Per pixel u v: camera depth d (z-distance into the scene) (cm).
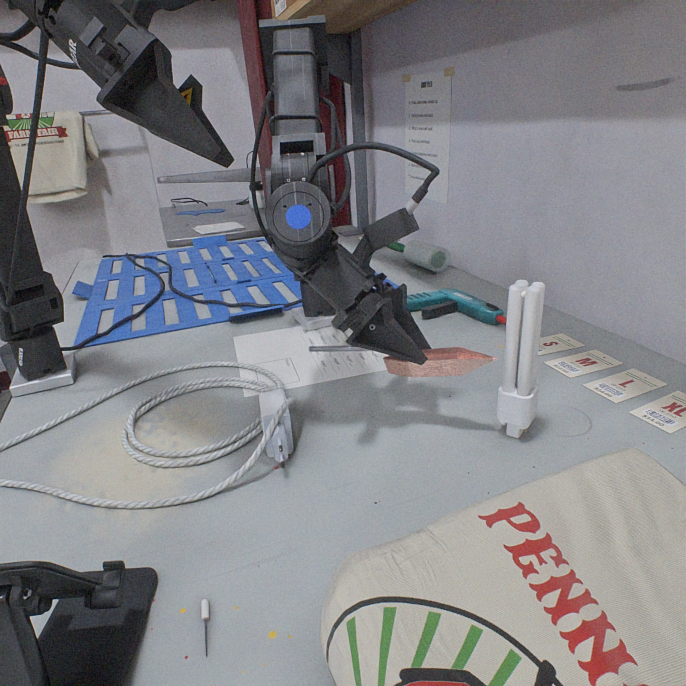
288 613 35.6
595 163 76.2
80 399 67.2
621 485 37.2
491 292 96.1
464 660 25.8
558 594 29.5
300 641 33.6
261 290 106.1
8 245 61.9
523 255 95.8
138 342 84.5
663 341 71.1
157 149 262.8
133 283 117.3
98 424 61.0
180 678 31.7
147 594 36.9
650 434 51.9
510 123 92.2
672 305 68.6
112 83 33.8
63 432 59.8
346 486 47.6
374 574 29.7
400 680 24.4
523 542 31.9
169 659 32.9
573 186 81.2
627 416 55.2
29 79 233.0
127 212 268.2
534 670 25.8
